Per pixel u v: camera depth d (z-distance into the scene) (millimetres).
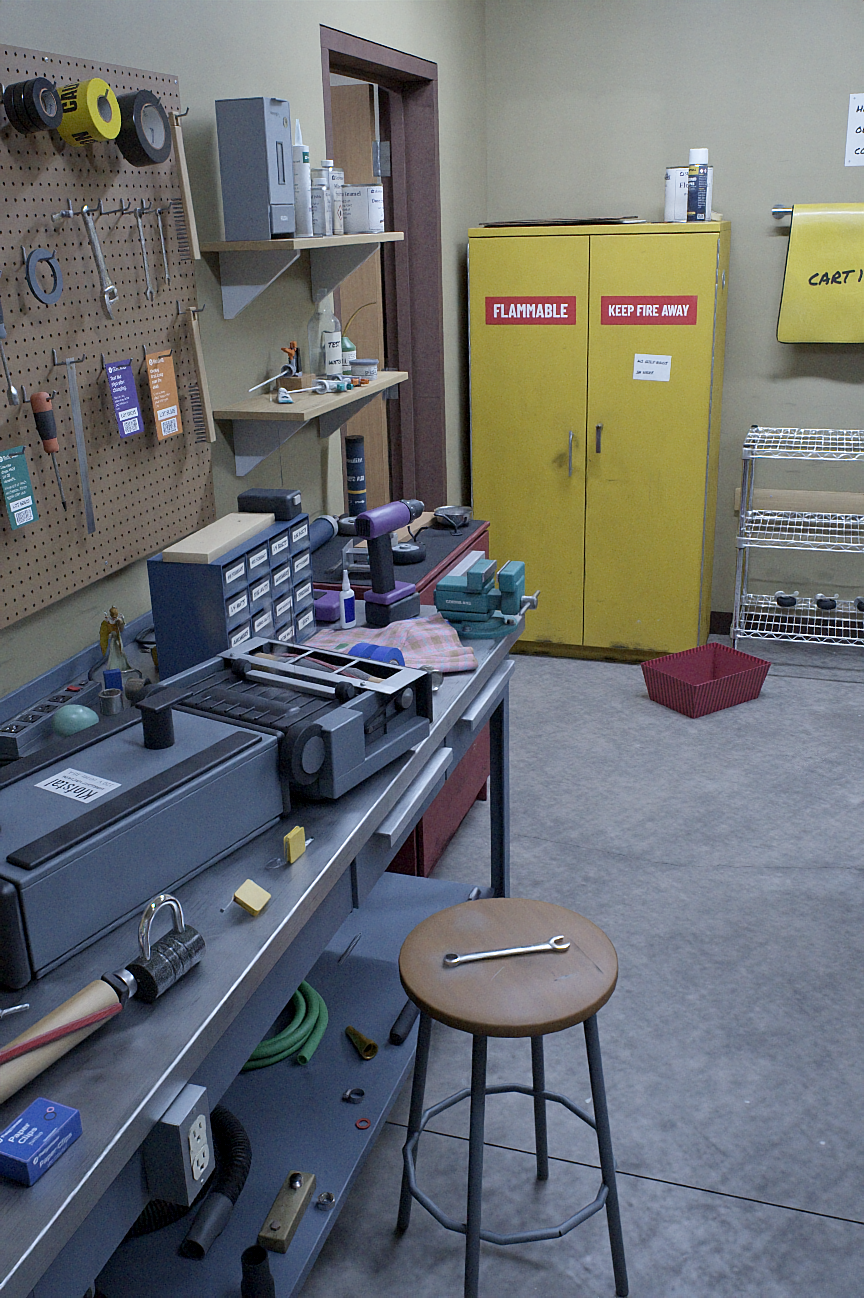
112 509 2355
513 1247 2078
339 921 1750
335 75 4763
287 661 1996
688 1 4284
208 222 2668
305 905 1542
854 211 4248
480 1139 1786
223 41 2663
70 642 2299
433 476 4486
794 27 4206
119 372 2274
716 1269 2021
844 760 3857
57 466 2090
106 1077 1222
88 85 2016
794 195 4385
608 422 4407
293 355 2991
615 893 3149
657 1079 2471
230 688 1917
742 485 4325
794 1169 2227
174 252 2495
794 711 4241
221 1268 1812
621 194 4574
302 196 2993
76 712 2000
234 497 2897
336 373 3156
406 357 4349
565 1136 2326
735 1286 1988
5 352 2009
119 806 1480
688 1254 2053
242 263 2710
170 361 2448
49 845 1392
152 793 1511
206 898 1540
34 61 2015
